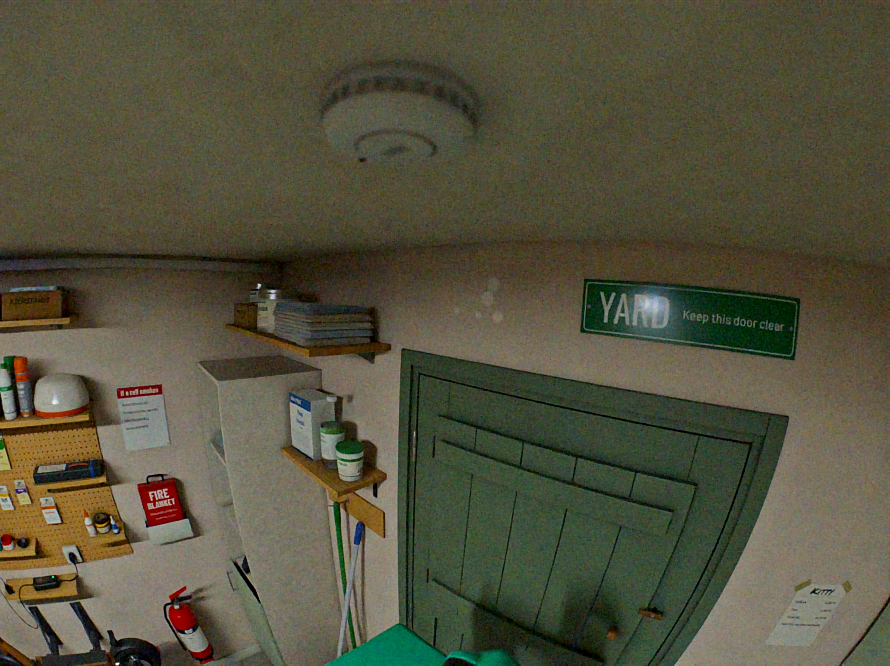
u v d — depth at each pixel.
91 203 0.334
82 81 0.094
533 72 0.171
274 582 1.172
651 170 0.285
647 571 0.579
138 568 0.958
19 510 0.504
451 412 0.928
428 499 1.001
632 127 0.214
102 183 0.275
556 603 0.715
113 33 0.073
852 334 0.340
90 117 0.137
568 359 0.717
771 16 0.061
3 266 0.489
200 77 0.149
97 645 0.568
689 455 0.560
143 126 0.186
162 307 1.108
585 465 0.680
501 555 0.818
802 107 0.108
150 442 1.083
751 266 0.472
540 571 0.746
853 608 0.224
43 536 0.580
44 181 0.198
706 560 0.514
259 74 0.164
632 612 0.589
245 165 0.324
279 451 1.201
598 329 0.669
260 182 0.389
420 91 0.177
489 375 0.829
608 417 0.670
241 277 1.376
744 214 0.327
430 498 0.996
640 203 0.390
